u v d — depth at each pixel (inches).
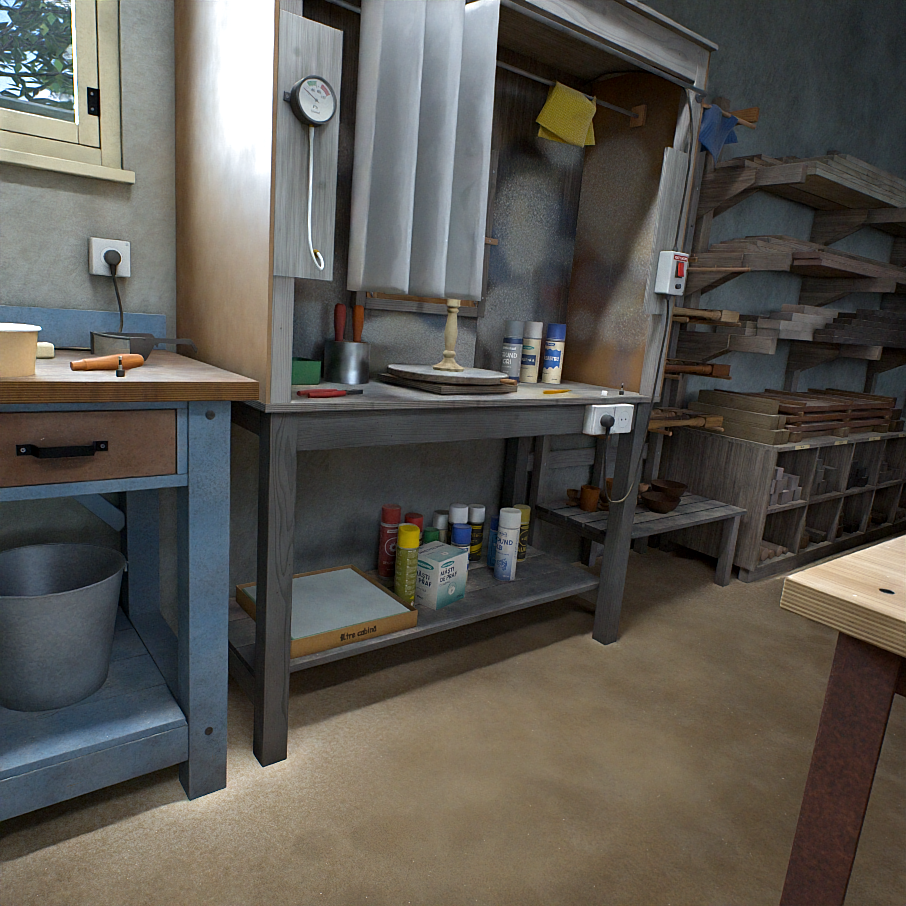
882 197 126.84
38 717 53.30
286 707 61.32
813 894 19.59
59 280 63.69
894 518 149.78
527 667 82.59
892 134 156.83
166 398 46.85
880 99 149.94
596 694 77.86
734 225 126.99
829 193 124.71
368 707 71.71
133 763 52.95
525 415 71.91
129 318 67.23
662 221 76.97
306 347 72.41
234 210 55.57
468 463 99.66
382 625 70.72
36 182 61.00
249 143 52.18
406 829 55.40
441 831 55.49
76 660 54.19
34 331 43.63
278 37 47.74
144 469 48.58
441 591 78.17
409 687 76.13
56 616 51.81
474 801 59.21
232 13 53.17
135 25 62.96
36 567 59.99
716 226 123.68
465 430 67.31
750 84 120.69
